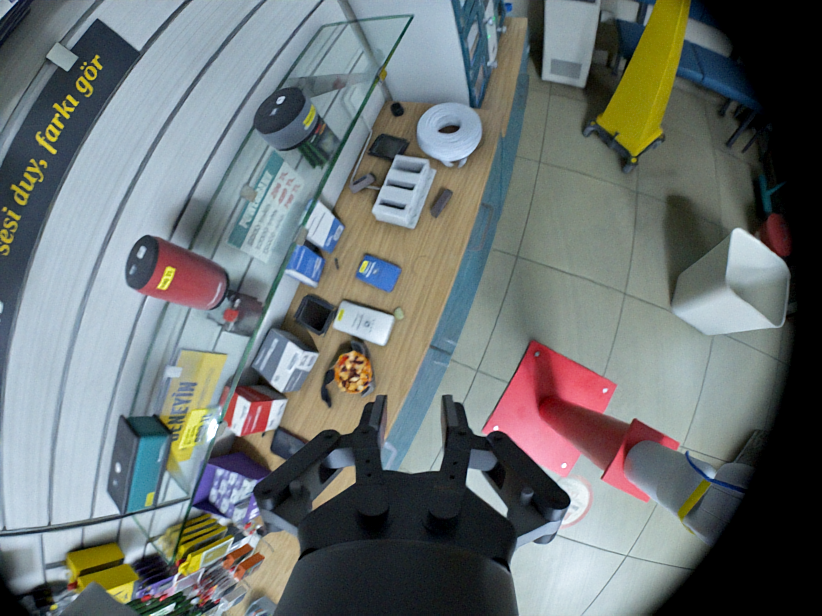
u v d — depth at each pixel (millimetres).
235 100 469
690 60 726
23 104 211
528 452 1117
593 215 1261
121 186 363
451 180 712
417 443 1355
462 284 850
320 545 84
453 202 696
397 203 711
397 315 671
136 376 467
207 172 480
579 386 1101
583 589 740
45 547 296
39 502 301
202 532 645
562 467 1025
